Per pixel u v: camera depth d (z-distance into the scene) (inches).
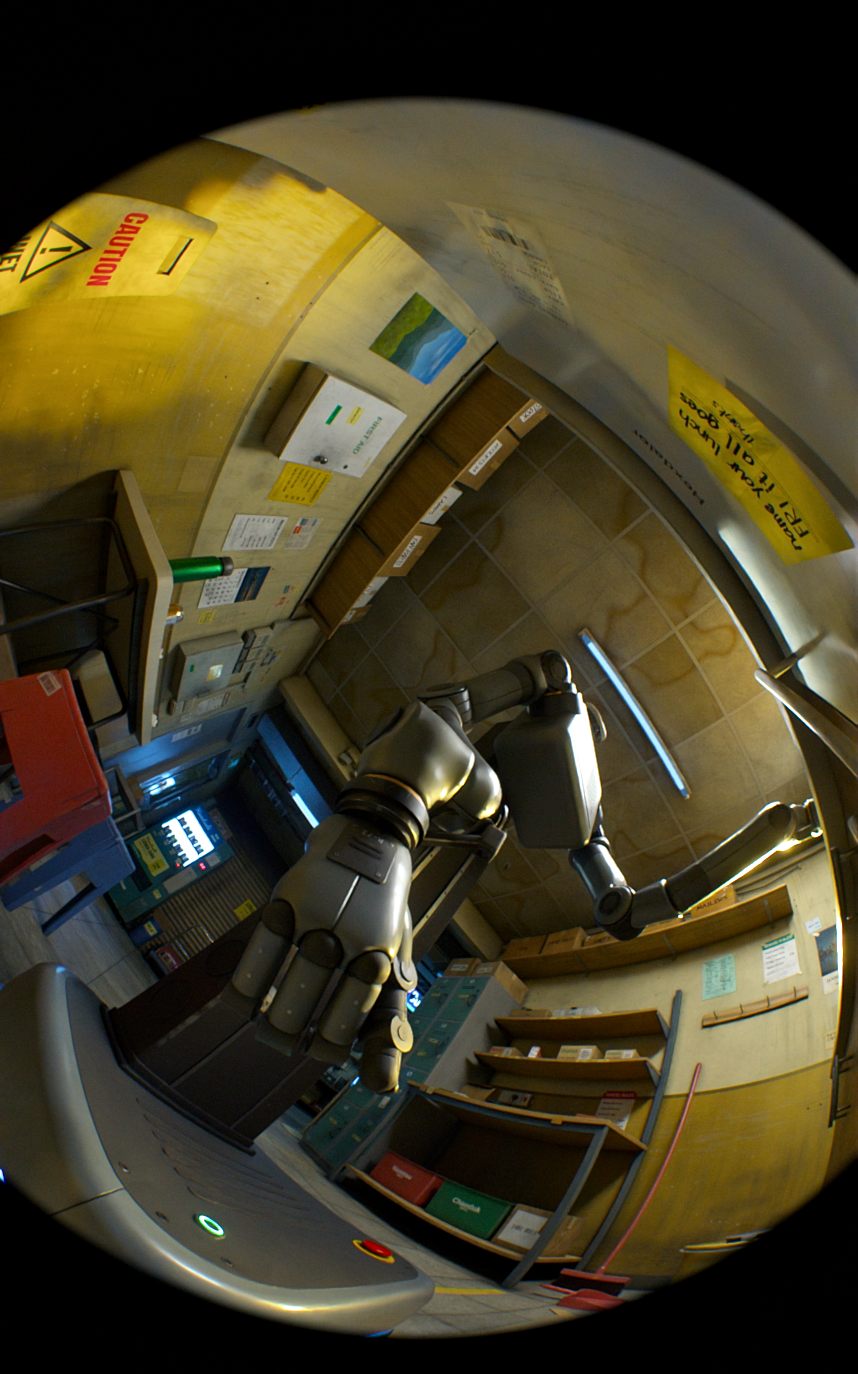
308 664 128.16
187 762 127.25
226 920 165.27
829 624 4.85
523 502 74.32
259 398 34.29
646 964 70.66
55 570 32.60
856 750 3.69
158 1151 3.07
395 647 108.07
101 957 44.82
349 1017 4.77
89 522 28.43
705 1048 37.11
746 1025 34.42
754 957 46.67
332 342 31.50
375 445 49.60
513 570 81.68
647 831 82.40
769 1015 31.96
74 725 18.79
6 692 15.00
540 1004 82.65
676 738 72.31
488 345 43.07
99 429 22.53
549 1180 27.24
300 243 14.79
